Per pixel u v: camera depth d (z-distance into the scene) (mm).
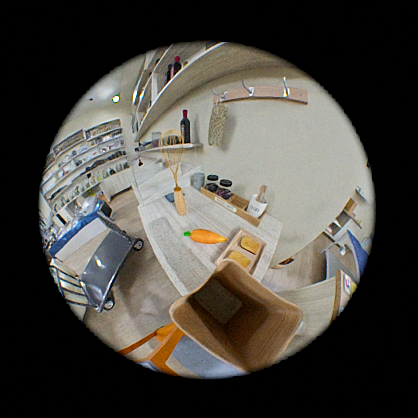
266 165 283
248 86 125
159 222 319
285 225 318
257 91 119
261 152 271
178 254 232
